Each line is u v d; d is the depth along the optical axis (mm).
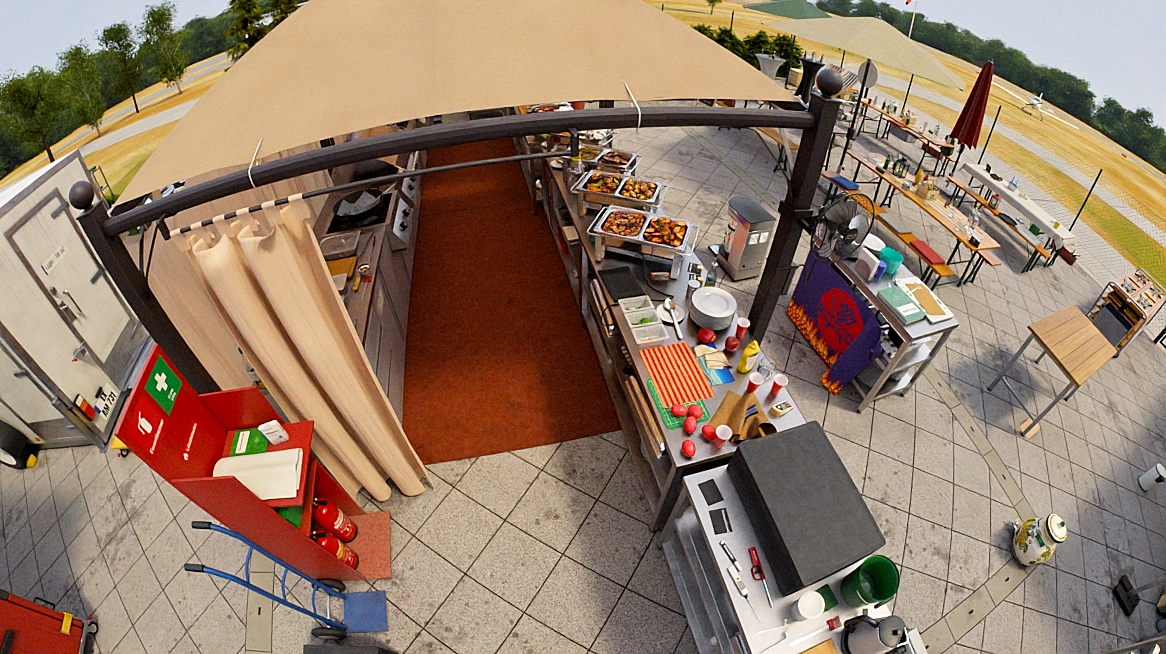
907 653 1042
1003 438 2637
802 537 1328
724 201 5186
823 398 3052
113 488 2206
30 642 888
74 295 2264
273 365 1523
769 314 2218
